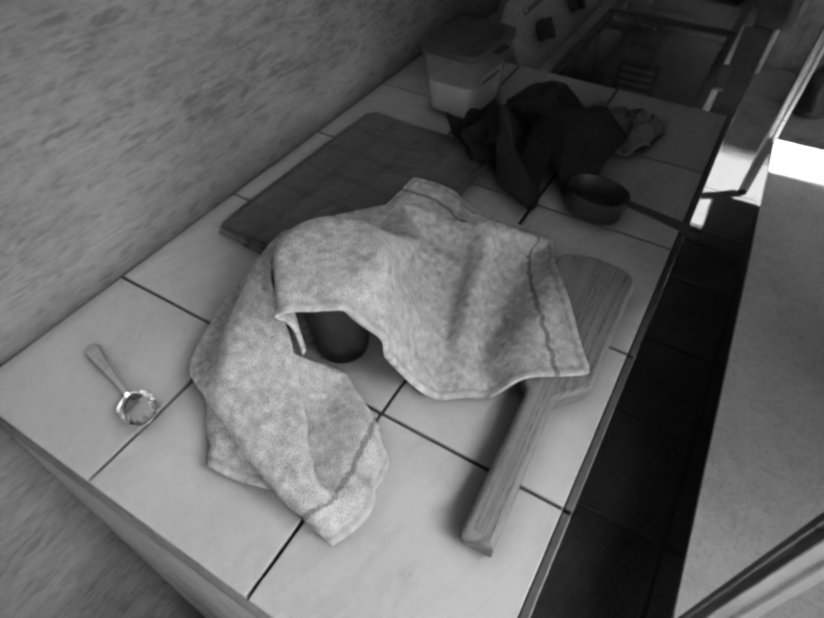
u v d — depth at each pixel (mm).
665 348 1656
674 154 823
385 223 637
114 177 598
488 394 532
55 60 502
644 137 798
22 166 512
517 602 415
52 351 577
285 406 480
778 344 1371
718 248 1956
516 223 716
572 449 500
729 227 2034
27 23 471
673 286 1830
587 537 1284
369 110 914
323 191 727
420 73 1004
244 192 763
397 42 976
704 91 1064
